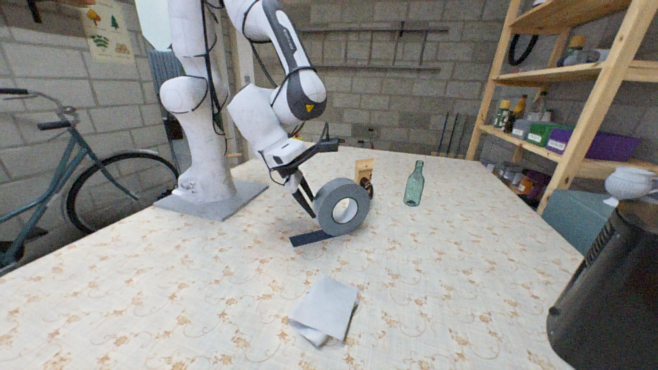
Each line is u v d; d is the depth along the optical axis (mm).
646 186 682
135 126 1890
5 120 1218
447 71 2379
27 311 392
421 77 2459
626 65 727
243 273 500
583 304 329
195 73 674
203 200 749
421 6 2227
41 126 913
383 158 1389
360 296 457
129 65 1780
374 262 549
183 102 582
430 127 2628
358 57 2541
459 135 2585
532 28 1516
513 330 401
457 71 2357
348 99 2742
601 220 671
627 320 288
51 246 1476
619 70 736
